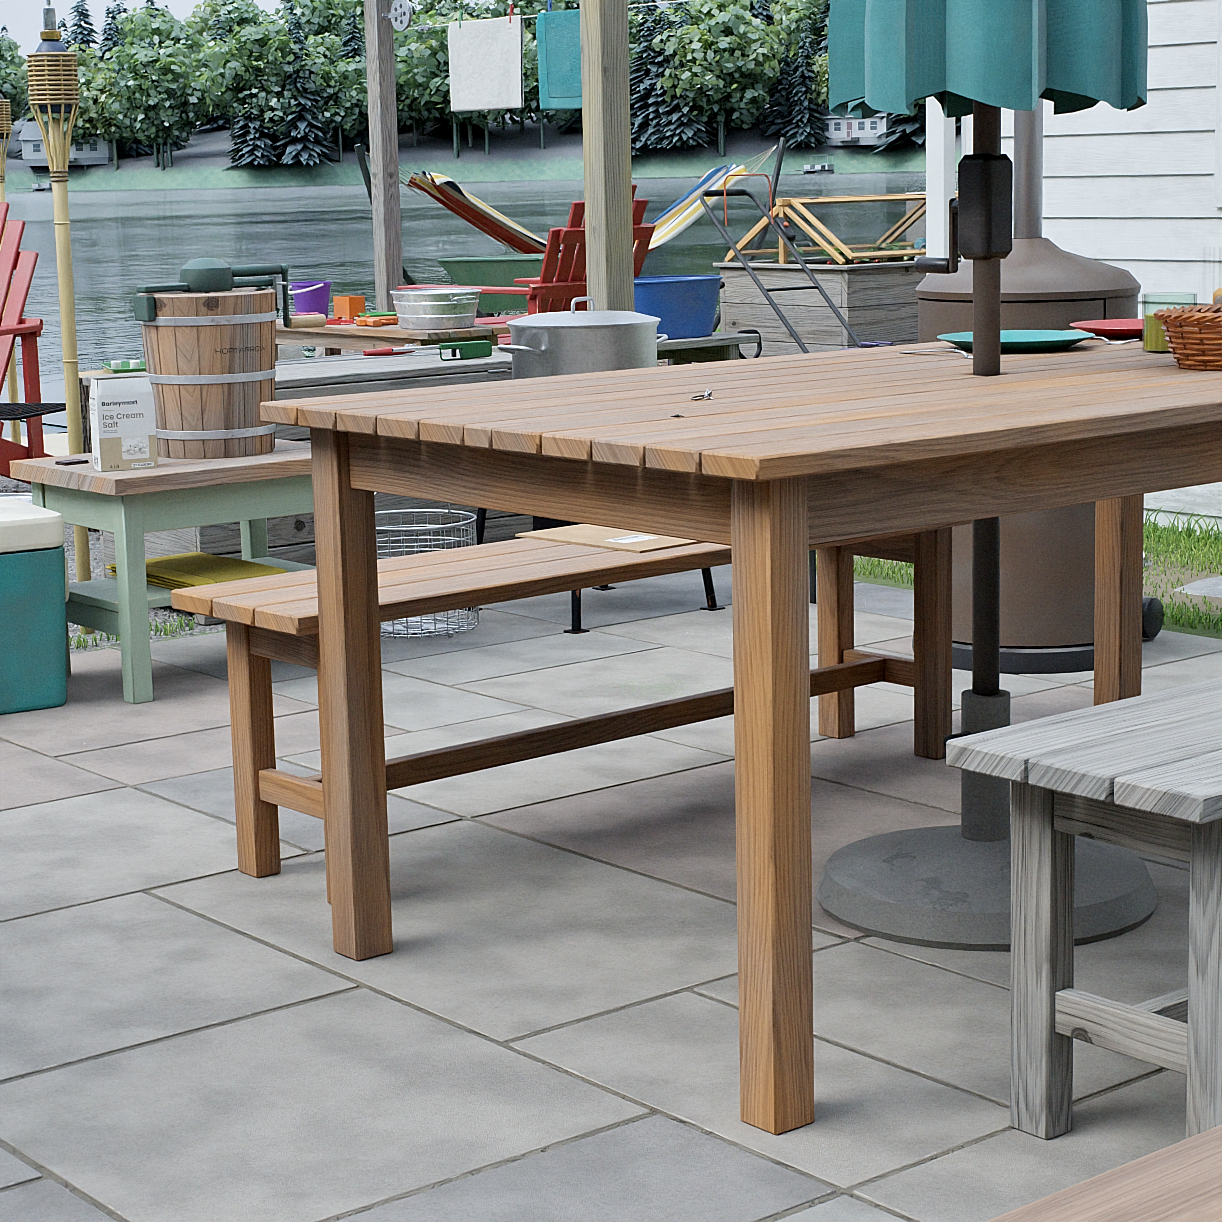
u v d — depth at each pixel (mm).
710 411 2968
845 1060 2910
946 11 3168
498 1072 2898
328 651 3271
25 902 3623
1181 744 2544
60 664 4944
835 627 4494
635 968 3263
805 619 2622
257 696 3682
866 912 3379
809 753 2649
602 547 3946
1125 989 3133
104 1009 3148
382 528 5486
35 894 3662
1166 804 2369
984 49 3122
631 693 4961
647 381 3414
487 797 4166
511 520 6352
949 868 3423
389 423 3002
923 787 4164
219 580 5075
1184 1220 118
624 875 3692
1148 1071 2850
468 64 10043
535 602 6029
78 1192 2588
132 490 4877
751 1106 2712
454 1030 3043
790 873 2653
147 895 3644
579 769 4344
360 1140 2704
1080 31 3150
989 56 3120
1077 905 3319
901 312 11893
